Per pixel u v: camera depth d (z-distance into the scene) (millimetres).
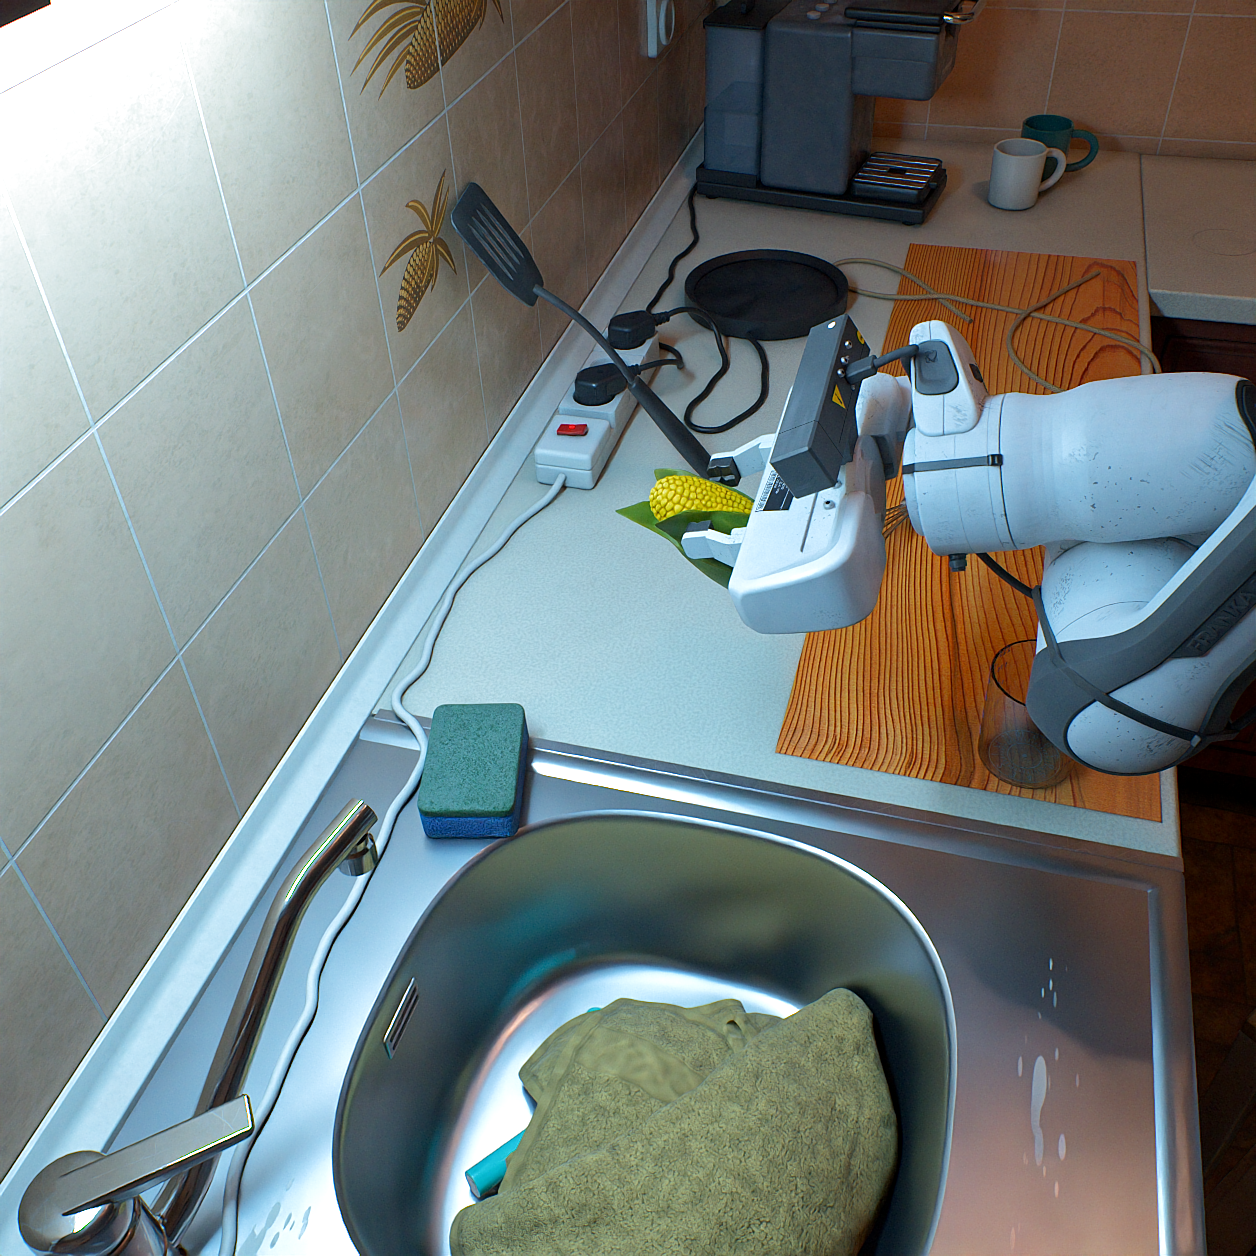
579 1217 722
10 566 570
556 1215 725
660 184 1574
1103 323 1309
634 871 871
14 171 535
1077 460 638
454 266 997
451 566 1035
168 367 660
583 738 887
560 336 1285
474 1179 782
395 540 972
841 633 958
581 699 917
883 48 1395
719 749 874
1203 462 613
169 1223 611
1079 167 1585
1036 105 1657
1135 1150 651
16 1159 642
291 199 750
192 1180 617
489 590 1018
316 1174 660
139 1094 696
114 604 648
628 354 1226
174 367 665
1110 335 1281
